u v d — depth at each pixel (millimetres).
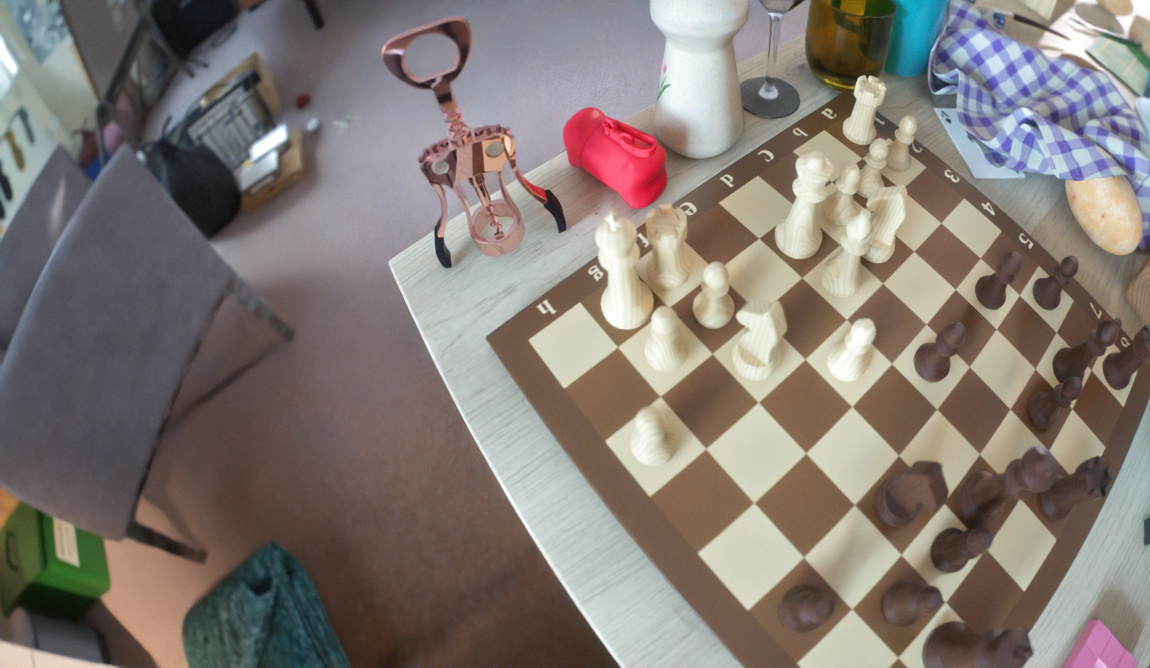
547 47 1775
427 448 1084
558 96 1623
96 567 805
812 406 306
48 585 601
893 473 282
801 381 314
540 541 287
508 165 1481
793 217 340
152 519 961
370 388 1158
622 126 368
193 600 865
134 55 1509
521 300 366
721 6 315
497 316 361
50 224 713
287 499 1018
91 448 594
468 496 1031
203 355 1220
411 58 1834
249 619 710
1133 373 278
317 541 972
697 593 258
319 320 1258
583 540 287
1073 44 537
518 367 327
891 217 324
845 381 312
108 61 1227
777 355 309
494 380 338
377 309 1265
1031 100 436
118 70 1314
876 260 350
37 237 672
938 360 297
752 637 244
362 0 2205
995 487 240
